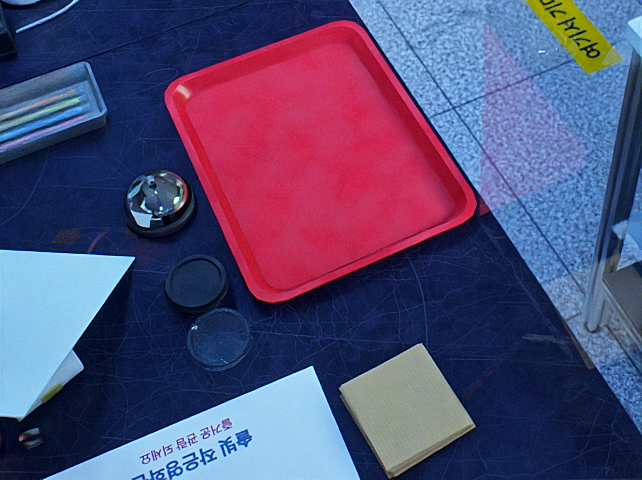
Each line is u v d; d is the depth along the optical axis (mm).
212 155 1286
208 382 1083
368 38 1392
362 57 1389
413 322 1122
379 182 1248
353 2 2774
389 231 1200
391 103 1332
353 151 1282
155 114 1340
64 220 1231
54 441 1046
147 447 1037
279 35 1431
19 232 1222
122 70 1396
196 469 1020
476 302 1136
